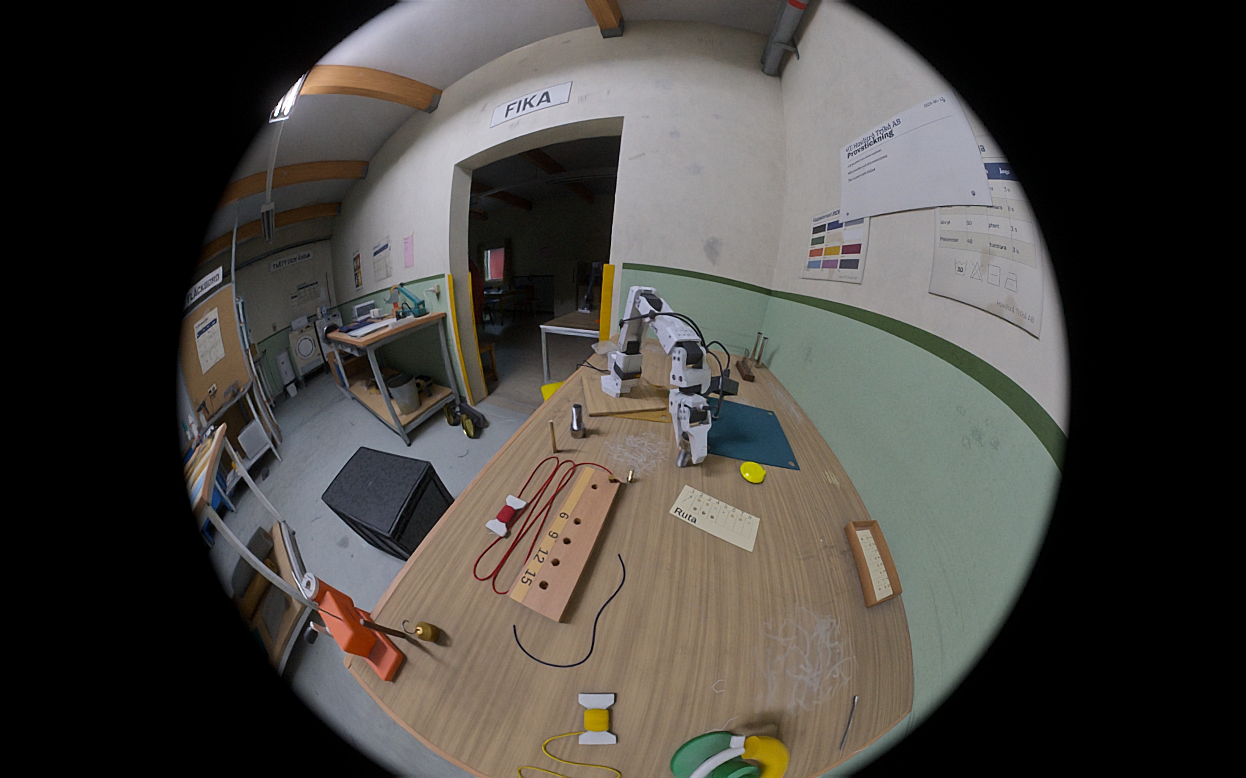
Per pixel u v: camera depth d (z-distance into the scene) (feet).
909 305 0.609
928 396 0.493
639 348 1.571
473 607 0.438
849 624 0.279
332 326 5.948
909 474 0.542
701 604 0.552
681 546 0.778
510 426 5.428
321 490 1.820
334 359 4.734
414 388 4.381
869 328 1.028
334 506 1.137
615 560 0.716
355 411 4.458
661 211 2.808
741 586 0.595
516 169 8.012
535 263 16.879
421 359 5.736
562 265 14.732
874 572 0.419
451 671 0.194
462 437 4.757
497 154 2.792
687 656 0.380
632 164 2.473
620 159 2.453
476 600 0.465
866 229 0.842
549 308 18.658
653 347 3.061
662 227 2.936
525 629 0.426
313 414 3.433
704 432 1.027
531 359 9.430
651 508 0.949
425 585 0.430
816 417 1.658
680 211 2.744
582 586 0.608
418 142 2.094
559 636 0.430
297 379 3.911
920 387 0.559
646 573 0.673
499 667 0.277
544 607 0.477
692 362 1.037
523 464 1.096
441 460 3.979
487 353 9.764
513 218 15.075
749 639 0.396
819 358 1.716
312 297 4.364
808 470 1.150
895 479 0.639
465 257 4.336
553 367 8.859
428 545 0.576
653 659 0.379
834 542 0.669
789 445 1.374
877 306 0.920
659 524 0.874
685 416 1.013
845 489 0.961
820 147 0.954
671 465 1.202
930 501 0.334
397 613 0.273
